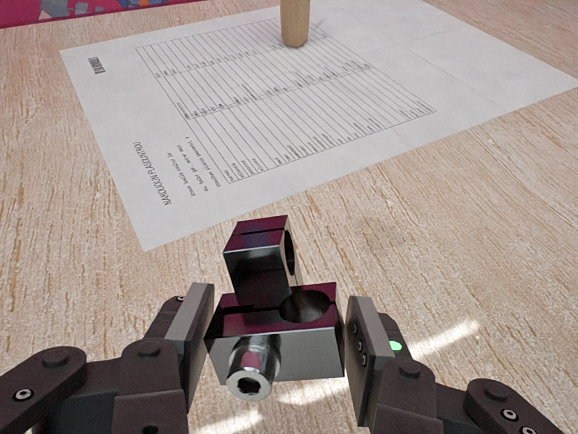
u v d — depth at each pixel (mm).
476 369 209
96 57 420
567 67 425
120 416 72
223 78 396
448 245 263
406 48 445
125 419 71
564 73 416
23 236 262
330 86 390
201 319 120
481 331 223
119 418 71
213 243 261
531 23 498
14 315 224
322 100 373
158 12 499
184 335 108
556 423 192
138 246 258
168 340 106
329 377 127
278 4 522
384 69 413
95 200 284
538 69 420
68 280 240
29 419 79
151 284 240
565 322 228
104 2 485
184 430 70
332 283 137
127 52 428
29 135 332
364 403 112
